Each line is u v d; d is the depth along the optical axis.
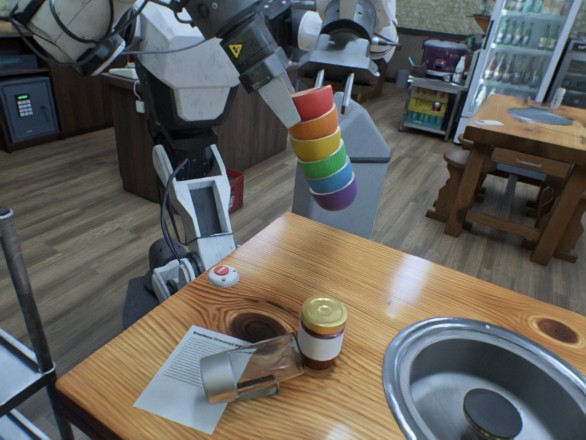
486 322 0.810
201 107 1.007
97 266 2.010
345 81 0.617
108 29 0.550
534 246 2.424
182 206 1.100
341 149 0.554
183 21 0.531
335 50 0.621
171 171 1.104
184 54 0.887
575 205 2.179
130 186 2.684
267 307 0.800
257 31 0.465
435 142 4.357
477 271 2.271
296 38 1.013
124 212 2.490
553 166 2.104
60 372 1.464
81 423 0.618
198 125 1.063
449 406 0.777
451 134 4.690
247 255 0.949
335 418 0.603
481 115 2.444
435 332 0.786
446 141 4.379
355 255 0.990
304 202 2.058
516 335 0.784
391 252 1.016
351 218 2.050
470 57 4.544
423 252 2.395
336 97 2.010
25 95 3.049
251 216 2.588
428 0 6.557
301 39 1.008
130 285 1.652
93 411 0.580
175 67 0.896
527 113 2.585
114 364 0.651
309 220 1.122
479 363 0.805
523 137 2.116
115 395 0.603
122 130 2.504
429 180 3.392
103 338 1.618
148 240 2.248
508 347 0.770
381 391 0.652
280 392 0.633
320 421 0.596
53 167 2.961
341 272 0.924
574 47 3.619
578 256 2.515
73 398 0.596
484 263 2.350
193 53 0.895
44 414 1.321
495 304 0.872
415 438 0.579
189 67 0.912
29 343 1.564
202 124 1.061
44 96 3.183
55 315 1.702
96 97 3.558
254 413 0.598
